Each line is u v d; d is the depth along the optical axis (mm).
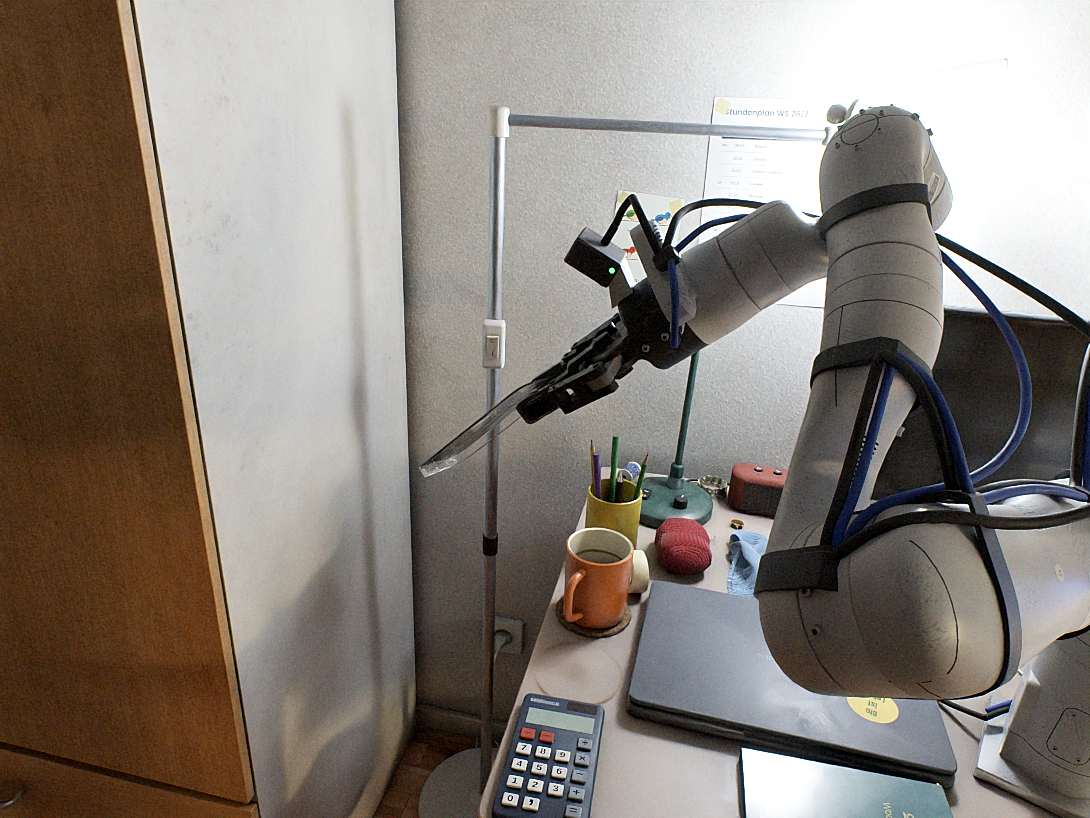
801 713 744
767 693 768
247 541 890
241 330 824
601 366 569
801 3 993
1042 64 960
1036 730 687
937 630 309
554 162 1144
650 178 1122
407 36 1122
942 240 492
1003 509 379
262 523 918
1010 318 925
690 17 1029
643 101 1083
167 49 661
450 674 1605
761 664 808
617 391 1266
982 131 945
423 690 1642
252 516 894
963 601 316
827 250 537
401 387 1310
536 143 1140
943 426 354
